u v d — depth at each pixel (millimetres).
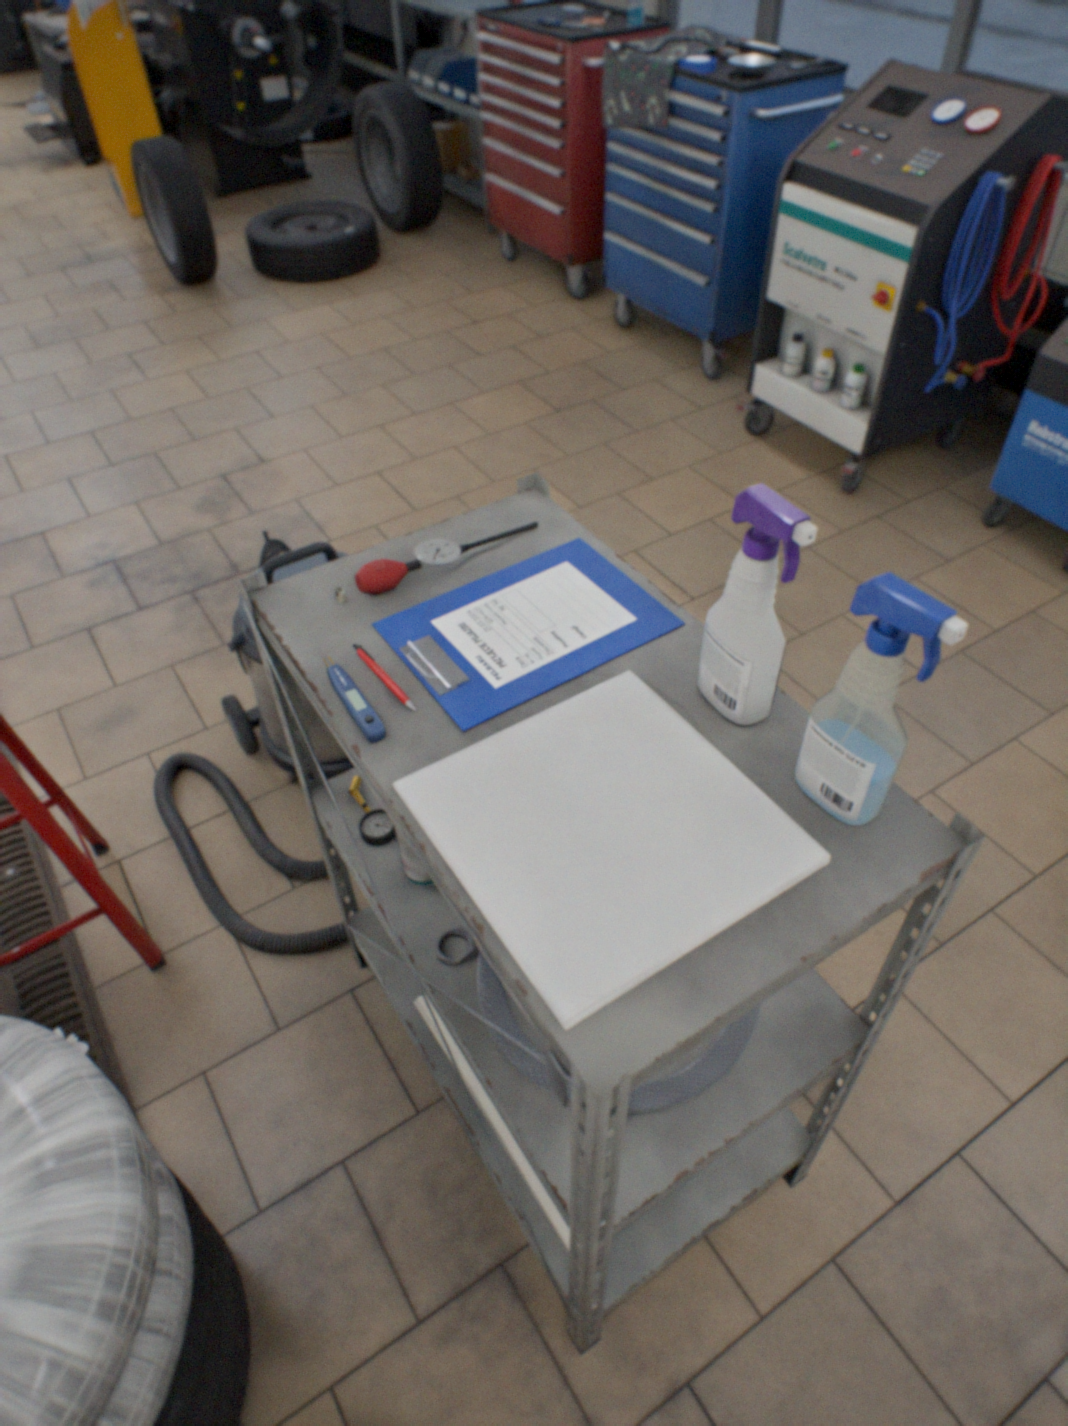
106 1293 937
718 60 3162
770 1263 1480
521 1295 1455
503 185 4105
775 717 1044
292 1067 1717
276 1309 1448
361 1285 1469
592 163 3750
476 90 4449
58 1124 1030
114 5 4411
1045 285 2716
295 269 4264
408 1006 1647
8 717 2368
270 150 5198
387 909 1344
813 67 3067
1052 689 2374
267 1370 1393
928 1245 1494
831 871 899
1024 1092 1662
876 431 2827
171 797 2139
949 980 1816
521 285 4270
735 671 988
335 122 5897
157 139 3986
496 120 3954
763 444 3245
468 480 3115
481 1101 1515
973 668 2433
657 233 3435
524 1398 1364
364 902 1964
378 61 5790
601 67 3535
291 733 1417
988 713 2319
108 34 4468
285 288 4293
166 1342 1072
